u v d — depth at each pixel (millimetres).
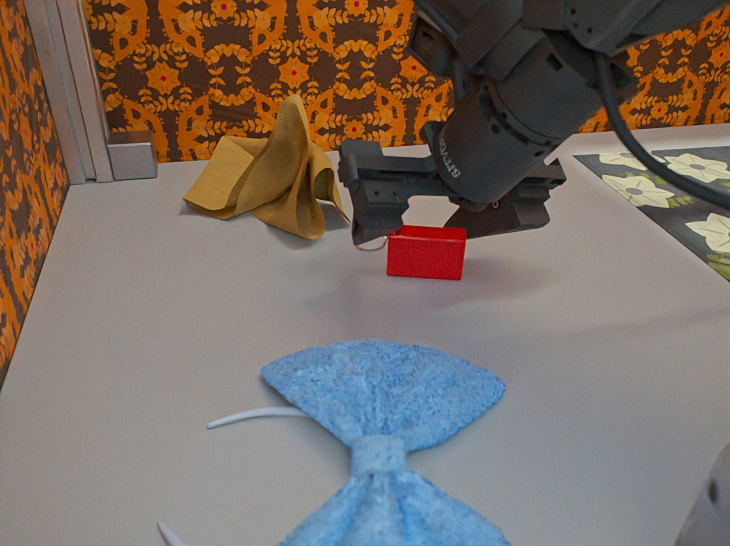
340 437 312
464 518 274
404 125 676
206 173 554
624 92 301
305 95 632
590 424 347
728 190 609
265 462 319
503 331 415
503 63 311
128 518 290
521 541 285
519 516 296
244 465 318
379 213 369
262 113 632
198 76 598
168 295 440
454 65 381
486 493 307
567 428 344
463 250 449
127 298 436
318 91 633
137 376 371
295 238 512
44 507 294
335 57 619
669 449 333
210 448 326
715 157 680
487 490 308
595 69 299
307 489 306
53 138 546
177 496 301
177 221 531
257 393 361
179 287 449
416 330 414
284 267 475
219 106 618
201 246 498
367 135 672
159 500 299
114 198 565
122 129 607
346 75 631
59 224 522
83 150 579
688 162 666
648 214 562
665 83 726
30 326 408
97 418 342
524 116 319
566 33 302
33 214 462
